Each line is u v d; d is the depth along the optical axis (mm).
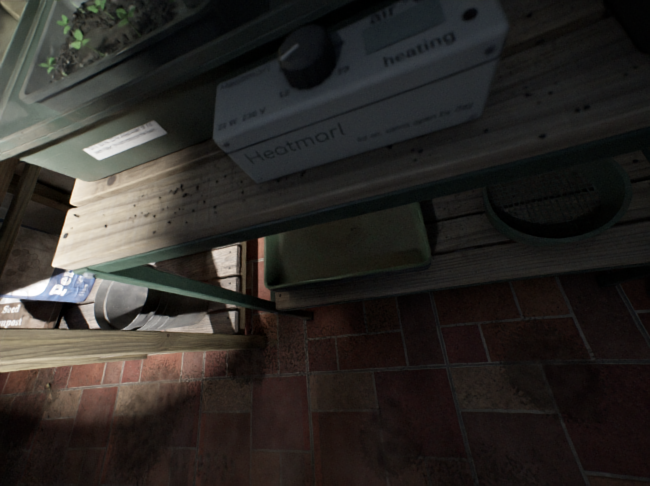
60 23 290
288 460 869
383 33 150
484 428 728
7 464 1275
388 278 644
